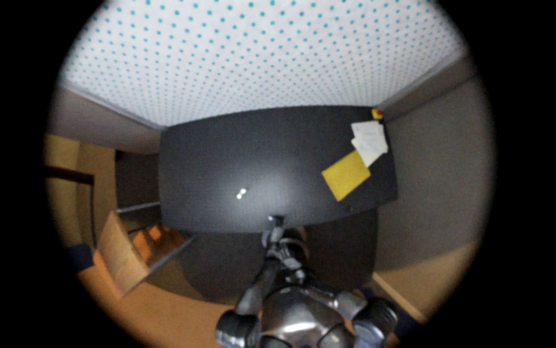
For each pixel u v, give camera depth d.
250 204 0.618
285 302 0.304
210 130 0.685
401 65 0.306
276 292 0.367
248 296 0.214
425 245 0.538
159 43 0.197
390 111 0.827
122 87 0.268
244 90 0.513
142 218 1.302
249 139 0.673
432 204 0.568
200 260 1.226
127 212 1.307
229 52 0.304
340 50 0.308
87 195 1.319
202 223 0.600
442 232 0.412
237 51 0.306
